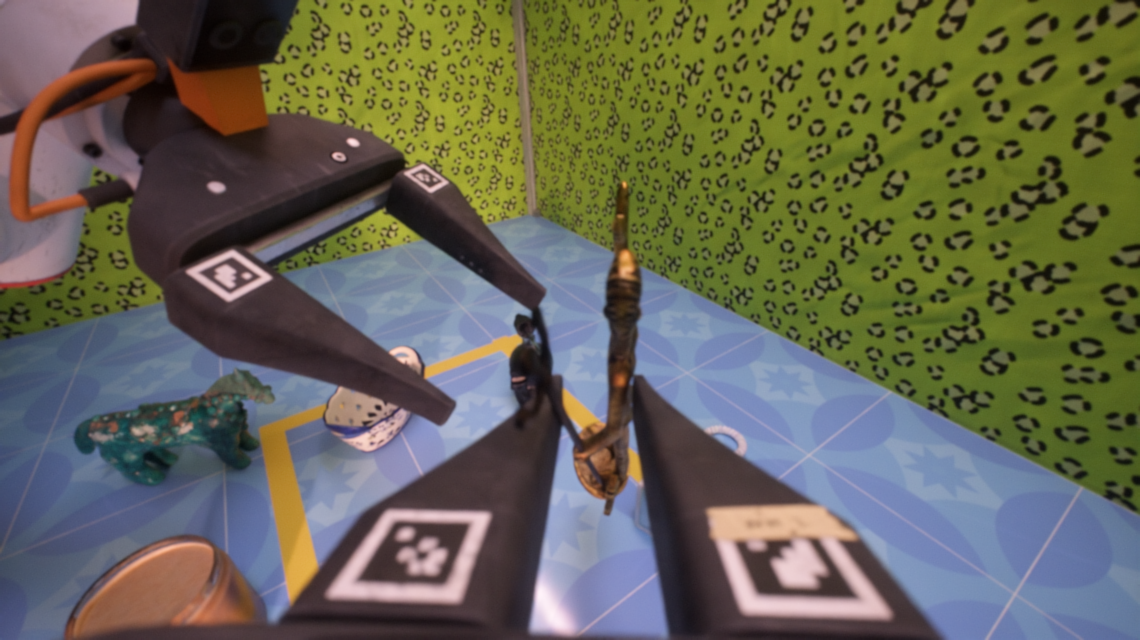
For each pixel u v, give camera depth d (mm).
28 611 403
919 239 528
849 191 575
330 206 222
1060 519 449
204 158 183
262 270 172
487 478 88
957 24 443
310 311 172
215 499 498
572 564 425
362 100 938
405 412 547
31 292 788
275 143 207
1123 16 362
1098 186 402
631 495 487
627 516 466
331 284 941
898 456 520
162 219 162
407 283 935
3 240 226
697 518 75
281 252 202
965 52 445
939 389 563
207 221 167
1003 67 427
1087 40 381
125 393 659
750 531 70
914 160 508
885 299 581
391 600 60
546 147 1126
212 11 157
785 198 649
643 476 121
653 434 109
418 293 896
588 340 739
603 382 648
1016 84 423
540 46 1011
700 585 63
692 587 63
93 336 795
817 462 517
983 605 384
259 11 172
